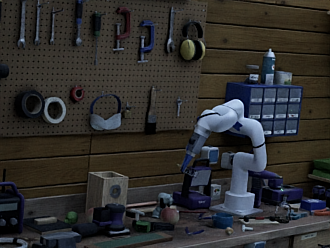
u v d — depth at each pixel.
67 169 3.611
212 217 3.637
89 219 3.459
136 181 3.909
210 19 4.074
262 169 3.889
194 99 4.056
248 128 3.794
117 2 3.621
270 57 4.268
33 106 3.404
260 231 3.653
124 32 3.677
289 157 4.704
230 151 4.308
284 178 4.704
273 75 4.303
